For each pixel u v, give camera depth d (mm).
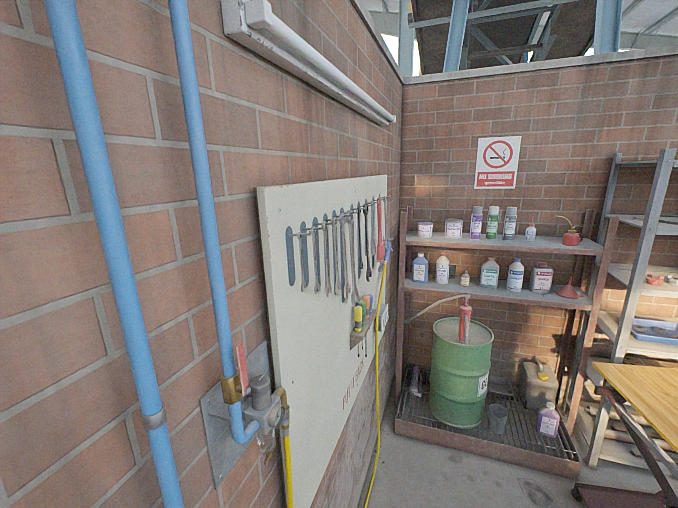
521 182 2079
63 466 333
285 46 623
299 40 606
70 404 335
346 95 982
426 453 2031
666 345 1678
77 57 269
